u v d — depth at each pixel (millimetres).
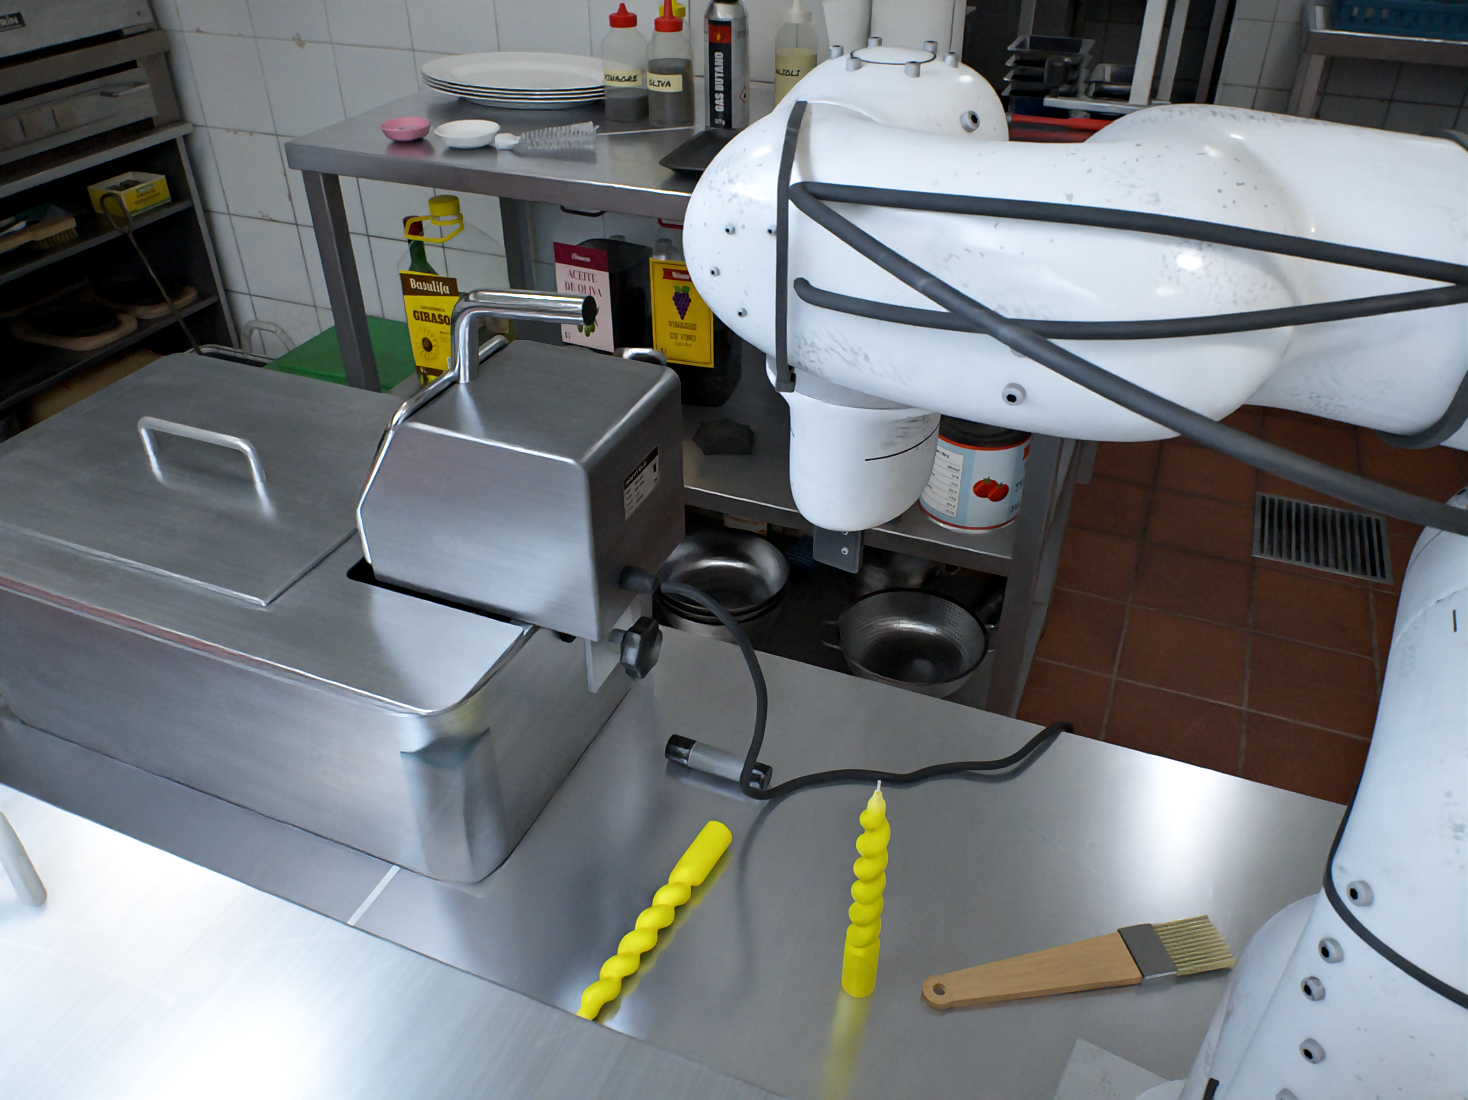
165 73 2442
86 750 911
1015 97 2380
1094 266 270
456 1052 258
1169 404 204
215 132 2542
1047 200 273
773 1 1916
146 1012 266
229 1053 258
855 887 676
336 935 284
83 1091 250
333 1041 260
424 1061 256
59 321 2544
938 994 730
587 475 640
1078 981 728
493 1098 249
